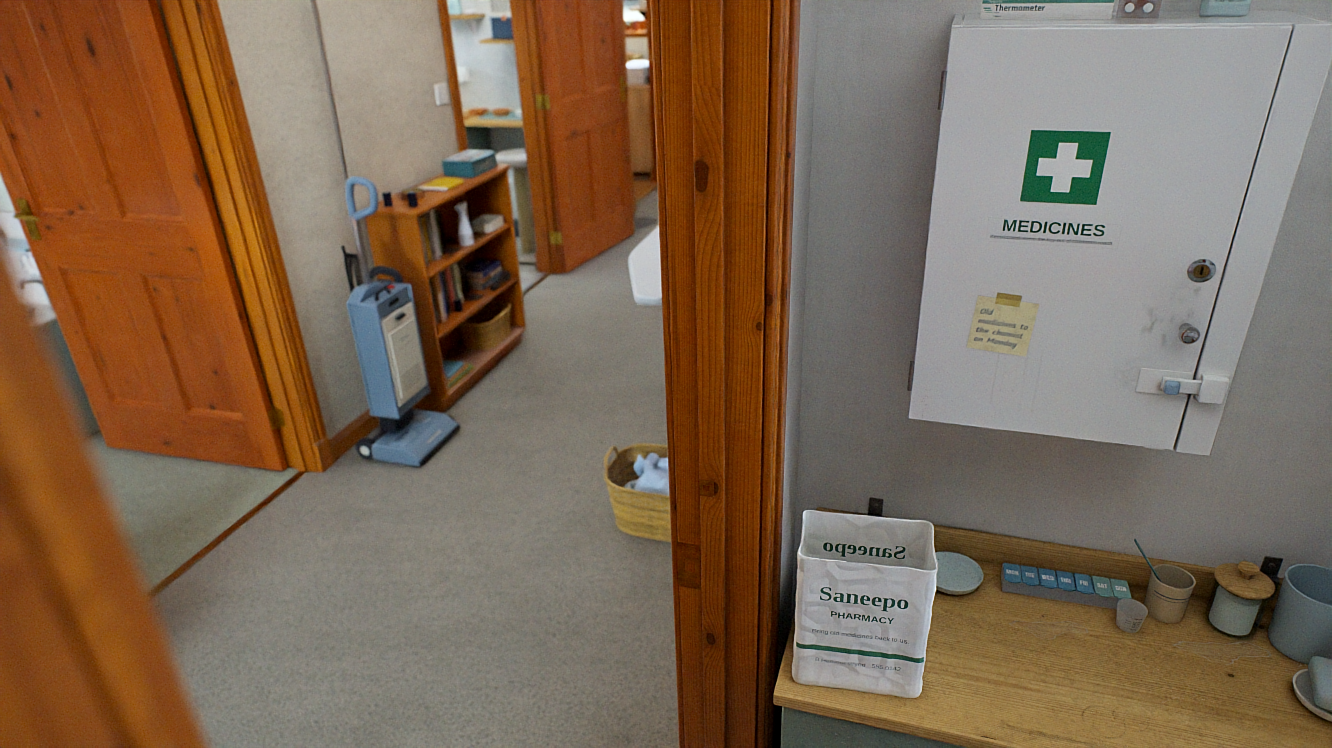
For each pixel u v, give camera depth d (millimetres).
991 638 1318
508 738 2208
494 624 2577
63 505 192
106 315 3233
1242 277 1011
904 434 1428
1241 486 1300
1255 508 1309
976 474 1422
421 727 2247
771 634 1333
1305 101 918
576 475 3280
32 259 3475
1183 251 1018
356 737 2225
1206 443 1111
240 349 3117
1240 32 908
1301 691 1205
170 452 3468
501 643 2506
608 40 5211
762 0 886
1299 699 1188
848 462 1484
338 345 3383
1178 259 1023
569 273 5274
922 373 1183
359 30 3301
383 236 3421
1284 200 964
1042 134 1006
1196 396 1083
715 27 901
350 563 2851
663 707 2282
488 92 6081
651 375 4013
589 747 2176
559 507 3098
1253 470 1284
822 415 1458
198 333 3152
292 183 3050
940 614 1367
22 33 2766
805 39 1112
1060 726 1171
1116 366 1101
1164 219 1008
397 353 3244
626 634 2524
